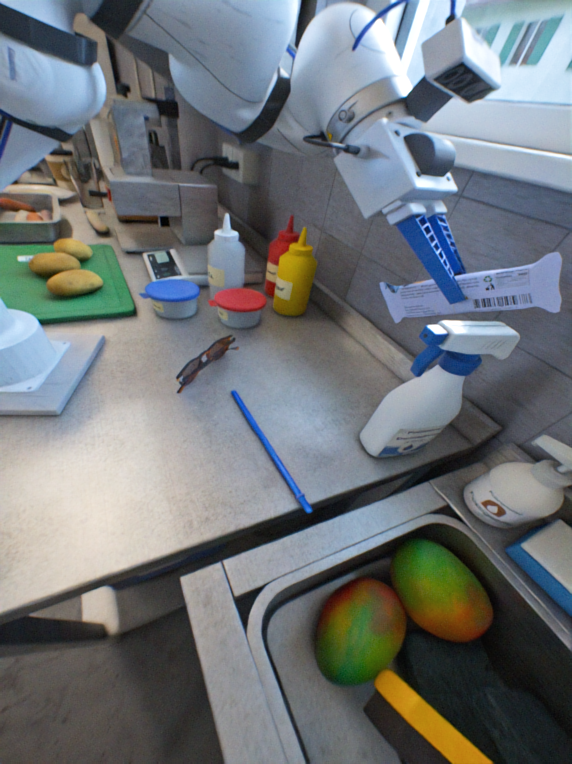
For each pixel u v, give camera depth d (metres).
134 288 0.707
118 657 0.835
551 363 0.380
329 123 0.285
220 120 0.304
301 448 0.426
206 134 1.179
